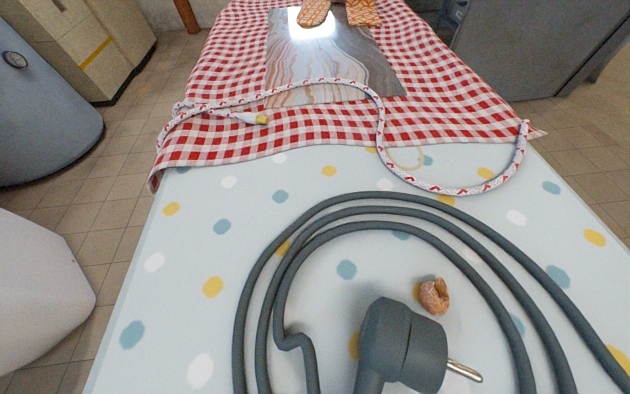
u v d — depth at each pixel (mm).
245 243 176
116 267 1062
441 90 286
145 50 2168
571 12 1222
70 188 1344
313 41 375
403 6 439
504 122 244
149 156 1480
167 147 232
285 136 244
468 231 176
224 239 179
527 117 1593
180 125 249
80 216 1230
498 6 1157
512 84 1563
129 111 1774
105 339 144
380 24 404
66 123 1344
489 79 1508
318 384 116
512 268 159
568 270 158
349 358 133
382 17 430
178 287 159
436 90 286
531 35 1299
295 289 156
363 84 296
